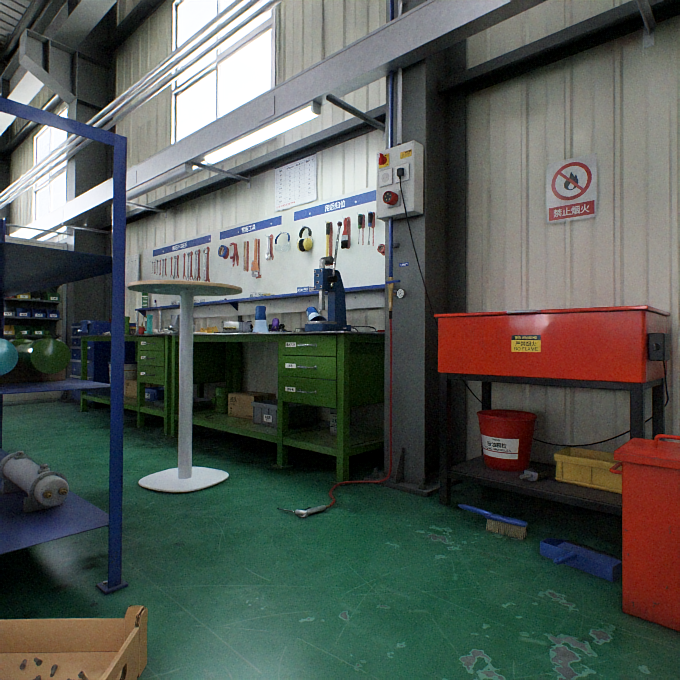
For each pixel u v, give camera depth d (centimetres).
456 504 222.2
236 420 345.8
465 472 216.8
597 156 234.8
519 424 216.0
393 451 256.0
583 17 240.1
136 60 588.8
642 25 220.9
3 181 972.3
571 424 240.2
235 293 272.0
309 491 240.3
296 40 387.5
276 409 315.1
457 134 281.1
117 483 145.3
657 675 108.1
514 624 127.4
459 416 277.5
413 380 248.0
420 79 247.8
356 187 341.3
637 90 223.6
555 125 248.5
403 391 252.1
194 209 491.0
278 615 131.0
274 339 292.5
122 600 138.1
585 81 239.0
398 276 255.4
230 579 150.7
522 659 113.3
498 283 268.3
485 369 206.9
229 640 119.9
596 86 235.5
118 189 146.0
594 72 236.2
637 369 168.3
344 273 341.2
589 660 113.1
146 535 184.6
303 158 376.9
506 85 266.7
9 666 105.3
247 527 193.1
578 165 238.9
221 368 425.3
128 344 557.6
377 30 249.5
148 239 560.0
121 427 146.3
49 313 569.3
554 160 248.6
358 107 341.1
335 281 266.4
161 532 187.6
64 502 163.1
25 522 144.9
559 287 246.0
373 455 317.7
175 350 374.8
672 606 125.5
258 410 331.0
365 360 274.2
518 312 192.0
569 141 242.2
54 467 283.2
